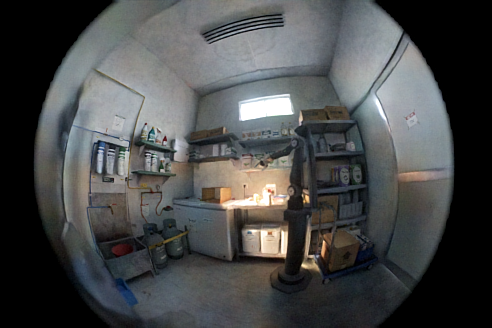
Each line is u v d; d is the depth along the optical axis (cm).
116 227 71.0
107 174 69.6
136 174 113.0
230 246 131.5
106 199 67.6
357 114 117.0
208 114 237.8
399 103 32.9
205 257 136.3
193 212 150.9
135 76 90.0
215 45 122.0
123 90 79.9
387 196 67.4
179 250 124.2
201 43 113.2
